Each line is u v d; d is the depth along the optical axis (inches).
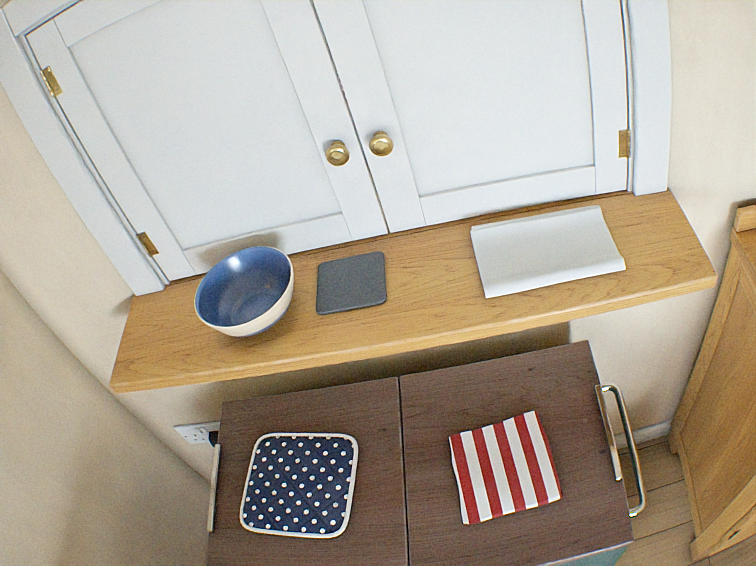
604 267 27.84
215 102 27.53
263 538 34.11
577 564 30.65
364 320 30.41
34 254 34.33
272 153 30.11
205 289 32.24
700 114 26.98
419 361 43.69
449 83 27.12
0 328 34.15
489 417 36.18
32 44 22.98
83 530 37.45
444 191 32.11
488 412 36.45
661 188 30.61
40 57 23.70
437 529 31.89
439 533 31.67
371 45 25.21
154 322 34.71
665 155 28.77
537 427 34.23
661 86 25.38
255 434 39.92
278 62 26.05
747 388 33.30
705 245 34.88
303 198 32.48
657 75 24.91
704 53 23.88
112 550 40.23
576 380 36.08
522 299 28.58
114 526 41.81
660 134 27.72
